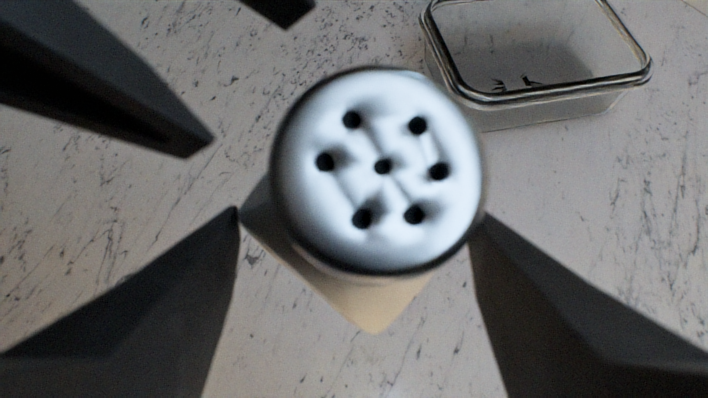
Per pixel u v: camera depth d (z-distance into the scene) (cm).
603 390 7.2
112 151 47.0
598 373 7.3
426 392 37.1
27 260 41.1
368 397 36.7
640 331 7.8
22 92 8.0
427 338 39.1
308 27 56.6
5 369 5.7
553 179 47.3
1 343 37.7
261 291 40.6
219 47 54.4
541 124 50.6
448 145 9.4
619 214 45.6
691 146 49.9
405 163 9.3
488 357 38.6
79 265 41.1
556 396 8.6
